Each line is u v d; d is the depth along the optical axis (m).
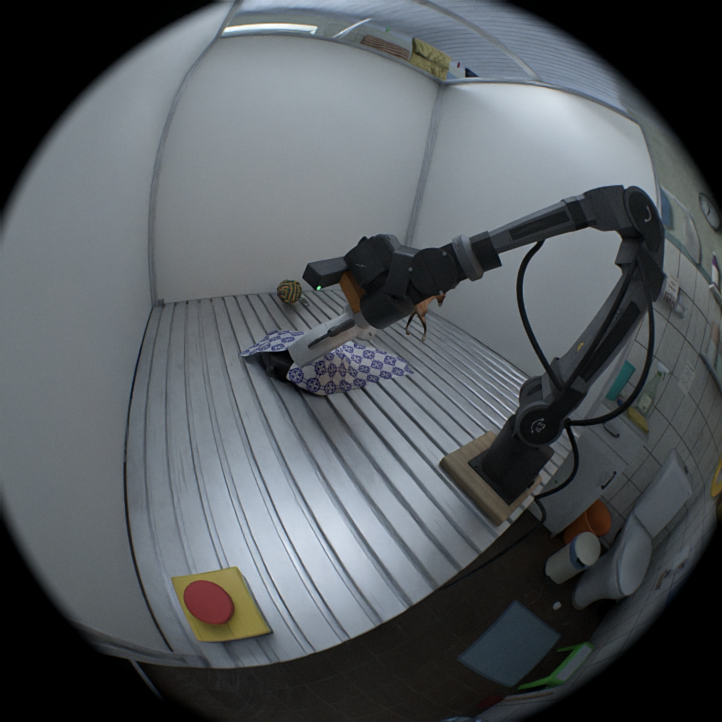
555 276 0.580
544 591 0.771
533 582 0.834
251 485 0.302
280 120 0.540
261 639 0.150
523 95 0.406
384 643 0.624
